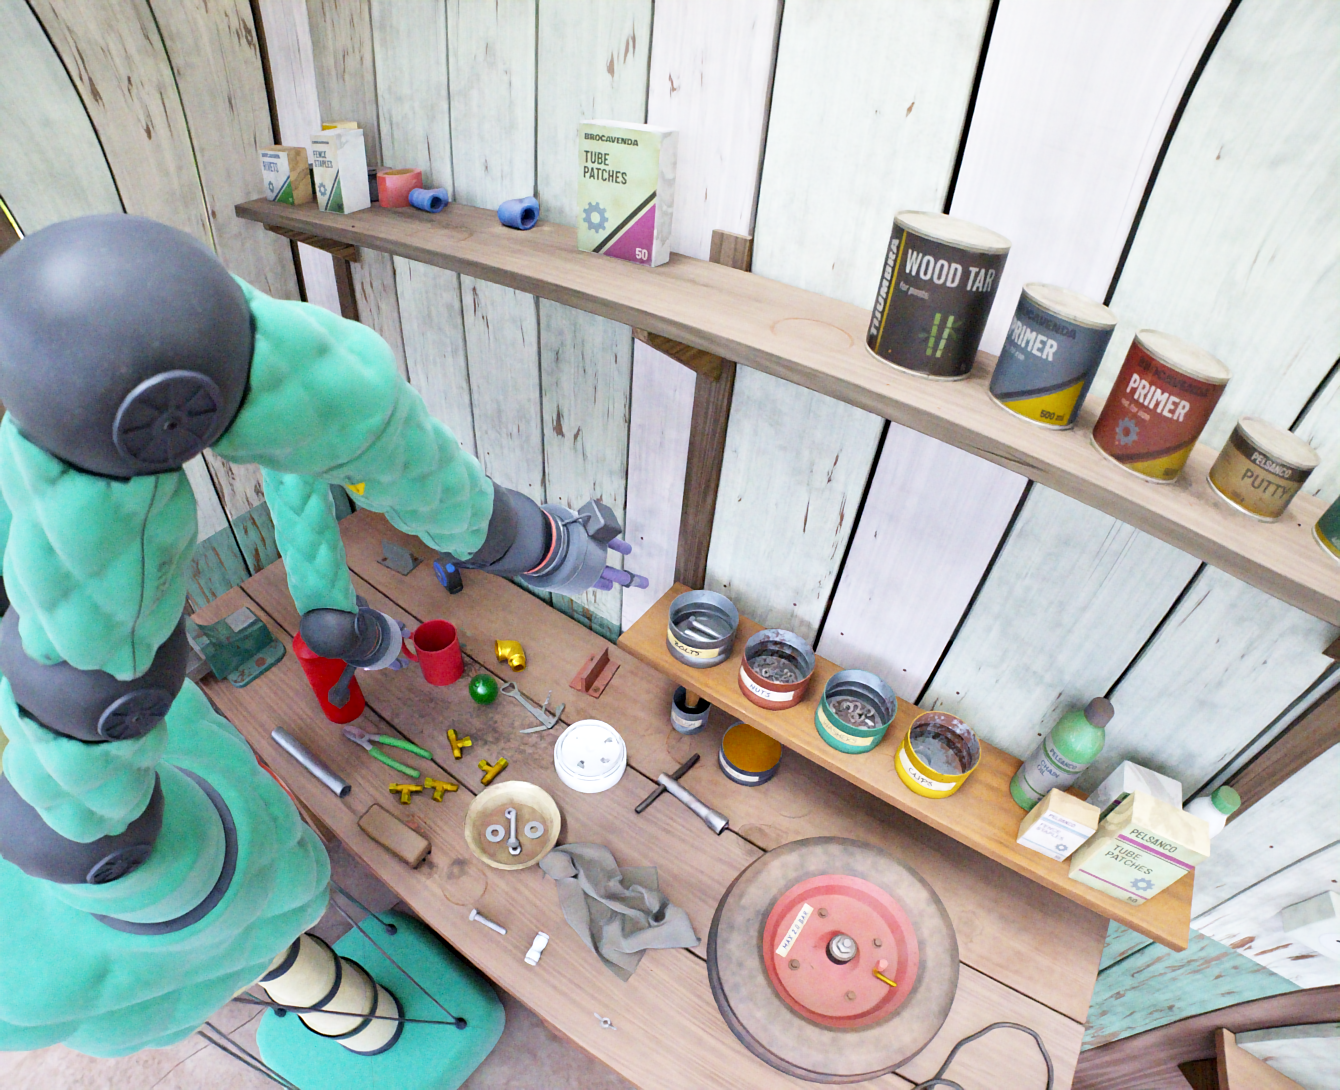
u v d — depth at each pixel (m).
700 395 0.878
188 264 0.195
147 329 0.181
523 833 1.002
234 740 0.646
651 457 1.008
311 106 1.013
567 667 1.263
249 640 1.167
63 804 0.313
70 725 0.269
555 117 0.775
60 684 0.258
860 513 0.916
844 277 0.692
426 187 0.968
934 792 0.815
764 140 0.667
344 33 0.878
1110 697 0.758
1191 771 0.727
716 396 0.864
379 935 1.435
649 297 0.652
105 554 0.224
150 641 0.282
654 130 0.629
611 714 1.191
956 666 0.880
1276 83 0.391
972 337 0.539
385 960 1.391
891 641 0.926
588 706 1.200
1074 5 0.430
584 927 0.881
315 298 1.328
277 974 0.839
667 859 0.994
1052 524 0.697
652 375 0.922
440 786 1.037
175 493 0.238
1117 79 0.441
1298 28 0.376
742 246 0.727
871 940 0.837
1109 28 0.426
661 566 1.130
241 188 1.106
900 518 0.814
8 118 0.779
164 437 0.204
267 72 1.031
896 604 0.887
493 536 0.528
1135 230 0.538
